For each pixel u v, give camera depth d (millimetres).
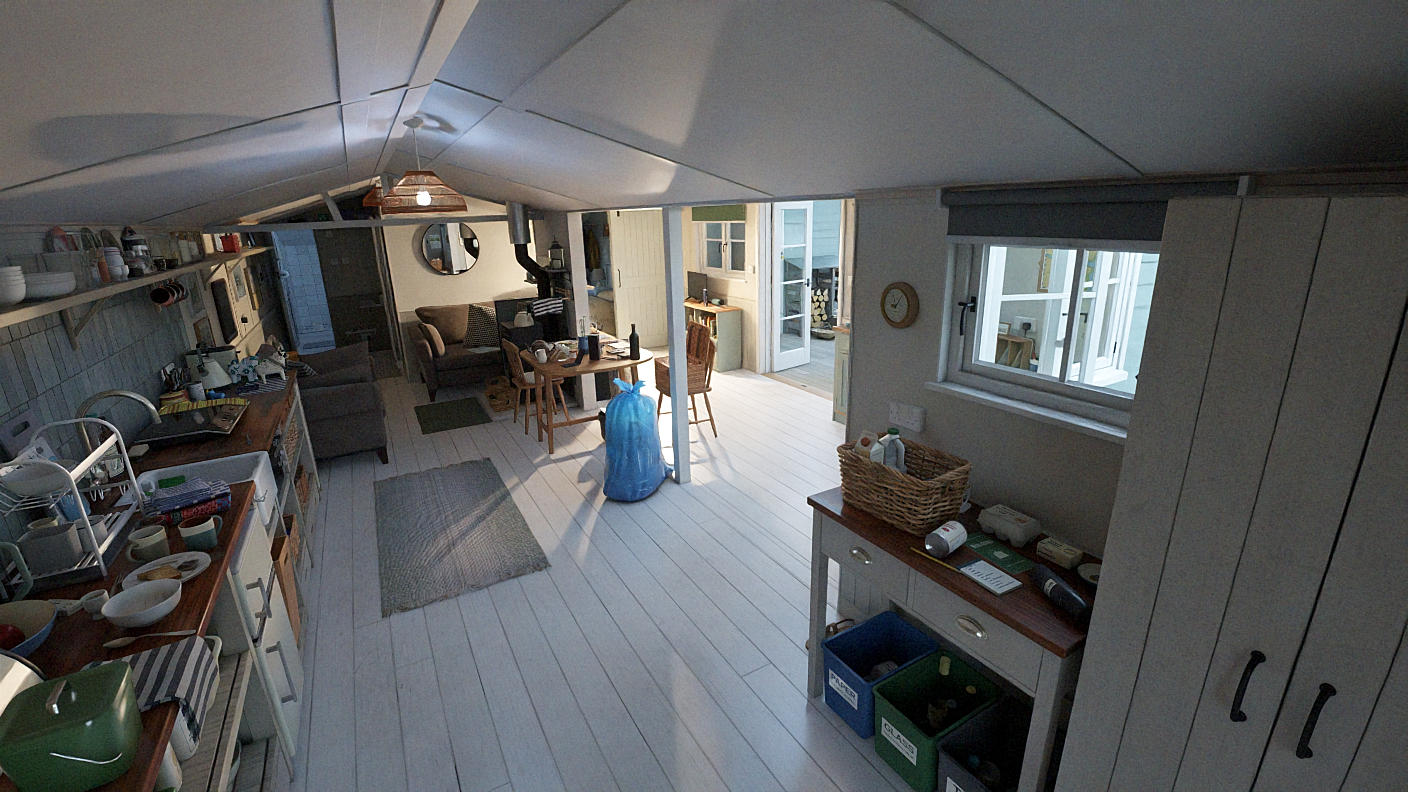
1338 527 868
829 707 2267
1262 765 997
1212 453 998
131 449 2491
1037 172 1582
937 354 2082
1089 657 1250
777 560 3248
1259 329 914
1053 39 932
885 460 2018
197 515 1954
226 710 1608
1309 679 923
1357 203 793
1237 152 1172
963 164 1658
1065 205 1602
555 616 2840
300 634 2611
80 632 1402
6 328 1882
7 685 1108
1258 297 909
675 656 2560
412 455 4855
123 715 1036
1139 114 1115
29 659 1309
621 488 3910
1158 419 1064
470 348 6651
